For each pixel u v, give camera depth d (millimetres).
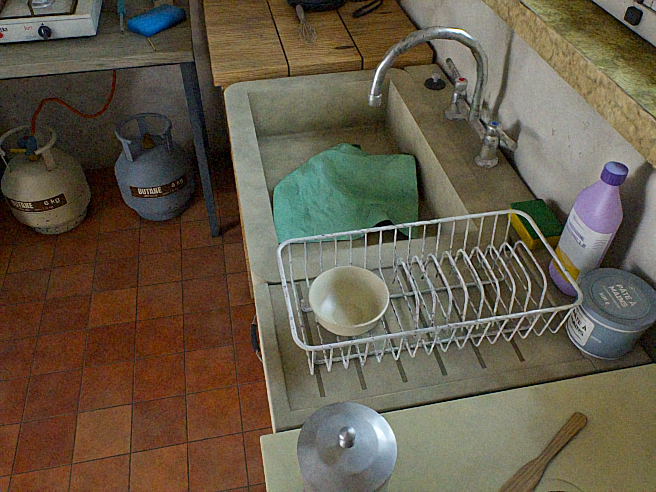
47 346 1892
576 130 962
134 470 1595
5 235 2276
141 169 2158
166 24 1822
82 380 1800
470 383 810
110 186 2498
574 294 918
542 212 1019
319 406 785
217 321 1970
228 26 1610
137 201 2227
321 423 552
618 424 743
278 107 1433
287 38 1556
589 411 757
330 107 1462
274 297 931
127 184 2183
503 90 1207
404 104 1356
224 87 1460
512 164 1209
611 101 852
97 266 2155
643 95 815
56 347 1890
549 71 1015
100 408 1732
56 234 2281
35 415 1714
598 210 813
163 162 2175
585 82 906
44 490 1556
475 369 833
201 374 1818
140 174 2161
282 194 1288
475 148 1221
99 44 1750
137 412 1723
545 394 775
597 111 888
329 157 1339
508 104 1192
